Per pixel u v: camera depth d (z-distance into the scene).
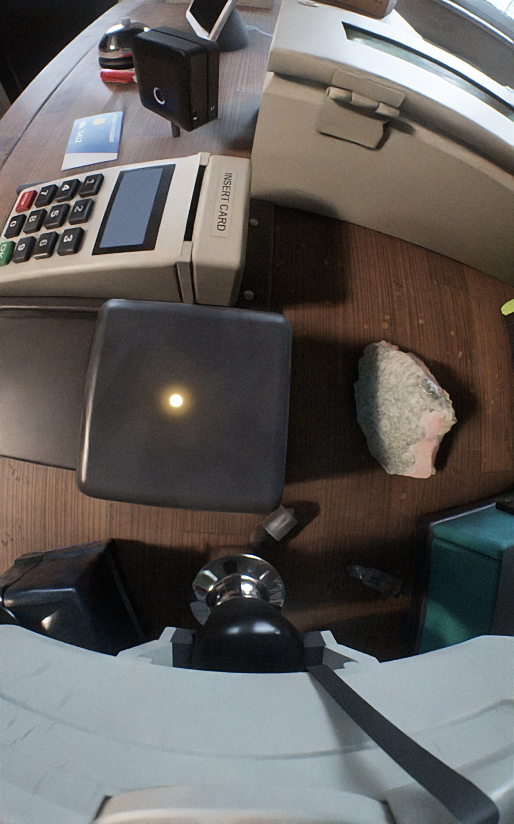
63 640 0.100
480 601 0.110
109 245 0.144
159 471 0.109
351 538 0.183
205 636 0.097
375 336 0.210
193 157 0.152
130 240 0.144
